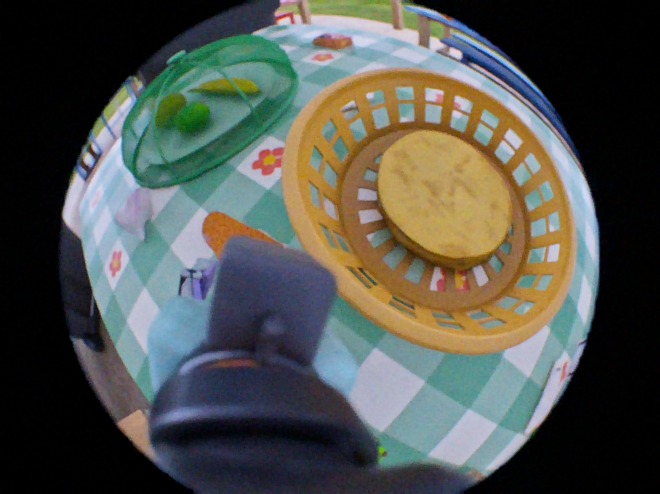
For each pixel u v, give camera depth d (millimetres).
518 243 227
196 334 50
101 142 1914
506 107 192
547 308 130
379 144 278
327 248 163
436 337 137
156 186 297
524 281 218
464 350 133
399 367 211
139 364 230
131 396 905
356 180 267
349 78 213
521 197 232
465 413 186
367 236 250
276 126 309
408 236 209
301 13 1339
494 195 213
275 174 284
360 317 229
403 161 231
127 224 249
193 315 57
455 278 229
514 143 273
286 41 419
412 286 229
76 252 753
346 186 263
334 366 60
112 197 326
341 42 363
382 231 250
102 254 289
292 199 173
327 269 51
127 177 332
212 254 262
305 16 1380
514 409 173
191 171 304
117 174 345
